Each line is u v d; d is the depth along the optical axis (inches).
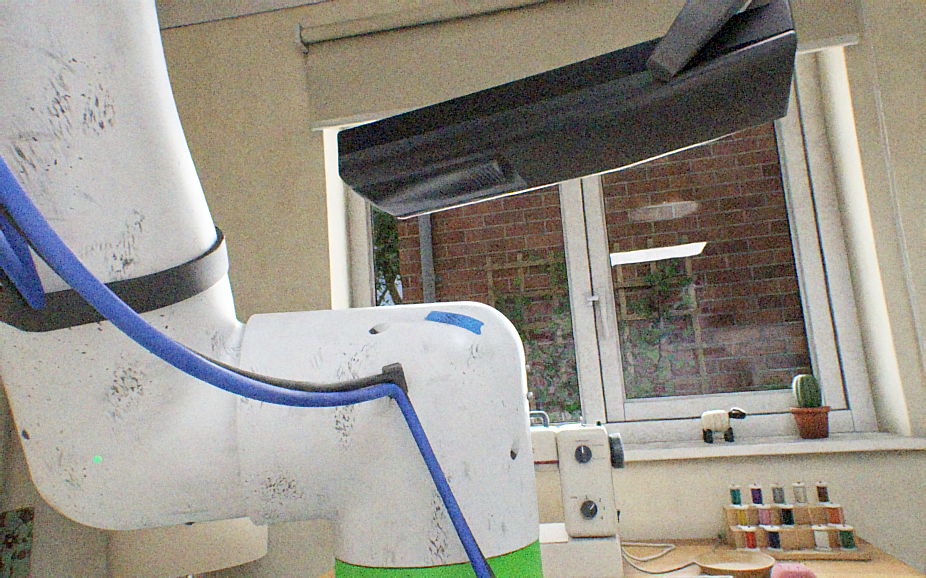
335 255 76.40
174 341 8.55
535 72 72.45
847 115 67.74
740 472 63.80
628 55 8.43
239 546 59.97
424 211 11.10
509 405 16.37
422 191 10.30
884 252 64.25
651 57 7.92
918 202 64.35
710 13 7.69
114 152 12.98
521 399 16.95
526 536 16.08
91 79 12.49
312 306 74.24
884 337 64.55
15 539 70.52
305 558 70.36
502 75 73.11
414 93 74.75
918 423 61.75
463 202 10.84
